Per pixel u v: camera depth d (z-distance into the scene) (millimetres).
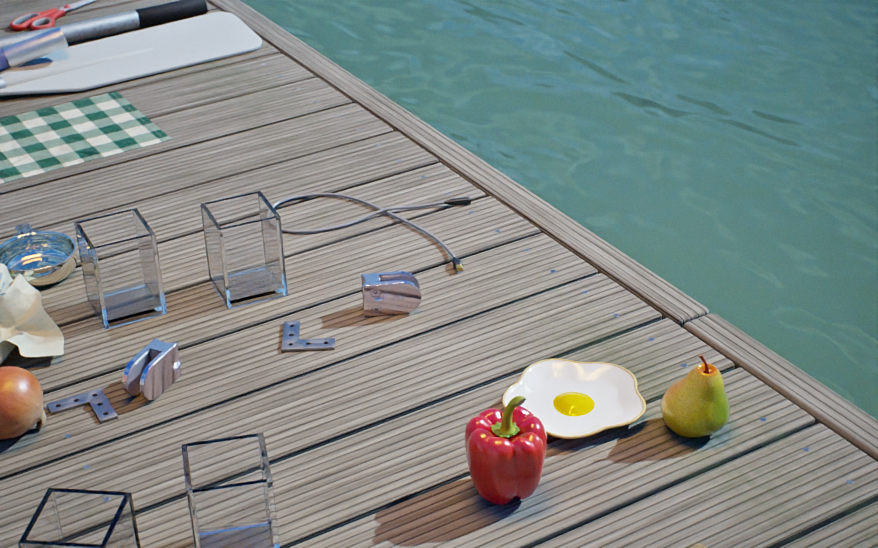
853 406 1597
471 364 1682
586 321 1755
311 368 1684
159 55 2460
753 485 1487
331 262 1890
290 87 2371
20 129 2256
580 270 1858
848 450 1532
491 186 2059
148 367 1615
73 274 1877
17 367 1574
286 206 2032
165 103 2330
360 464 1530
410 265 1879
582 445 1549
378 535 1434
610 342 1716
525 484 1440
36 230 1924
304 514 1464
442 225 1967
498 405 1614
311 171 2112
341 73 2415
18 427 1550
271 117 2274
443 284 1836
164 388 1648
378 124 2243
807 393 1619
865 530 1425
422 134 2209
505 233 1945
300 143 2192
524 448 1419
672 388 1547
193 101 2334
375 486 1499
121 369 1701
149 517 1465
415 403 1620
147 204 2036
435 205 2016
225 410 1616
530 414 1464
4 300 1754
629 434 1564
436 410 1609
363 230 1961
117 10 2690
